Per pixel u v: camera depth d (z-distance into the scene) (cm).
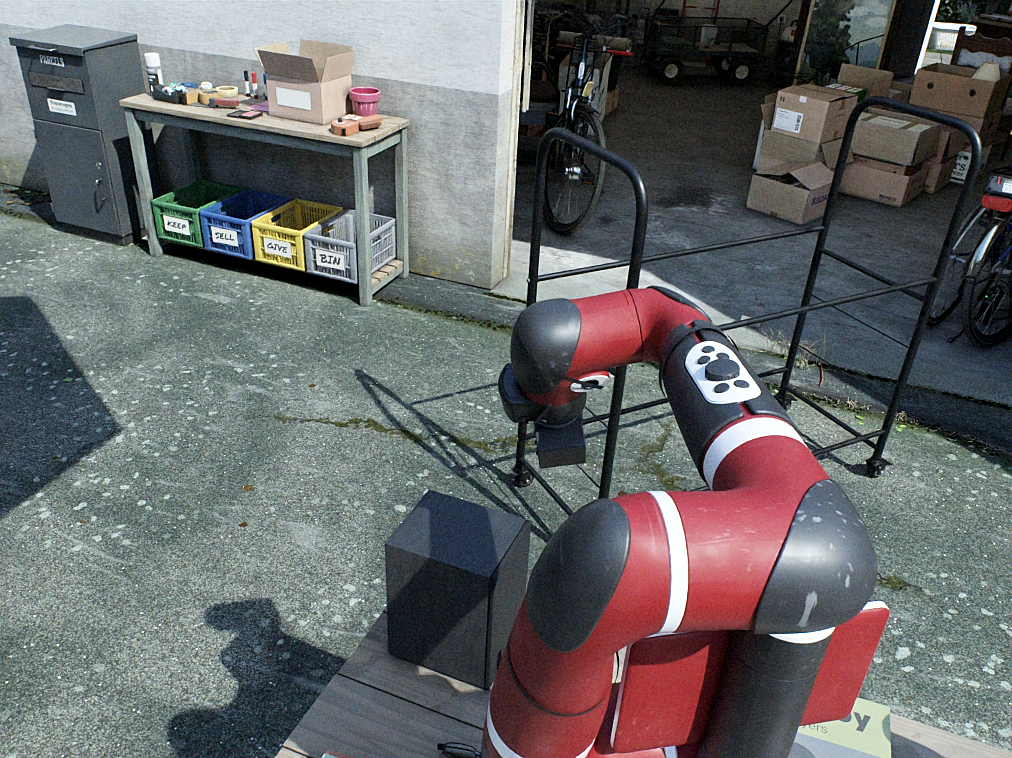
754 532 61.3
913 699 234.2
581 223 486.7
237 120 395.8
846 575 61.0
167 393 347.0
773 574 60.3
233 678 230.4
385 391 355.4
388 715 135.1
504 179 421.8
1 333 382.2
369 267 410.9
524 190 574.8
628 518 61.1
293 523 283.9
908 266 491.7
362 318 409.4
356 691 138.7
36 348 372.5
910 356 291.0
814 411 356.3
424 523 136.5
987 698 235.5
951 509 305.0
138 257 457.3
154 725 217.1
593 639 62.7
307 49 409.0
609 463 245.9
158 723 217.6
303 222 458.2
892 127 559.9
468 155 411.2
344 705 136.4
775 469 68.5
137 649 237.2
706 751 84.8
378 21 396.9
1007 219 376.2
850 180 590.6
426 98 405.7
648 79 880.7
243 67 435.9
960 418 357.4
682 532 60.6
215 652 237.5
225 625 245.8
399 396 352.5
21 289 419.5
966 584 273.1
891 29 704.8
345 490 299.8
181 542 274.0
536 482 308.2
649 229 523.9
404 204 428.3
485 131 402.2
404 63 401.7
